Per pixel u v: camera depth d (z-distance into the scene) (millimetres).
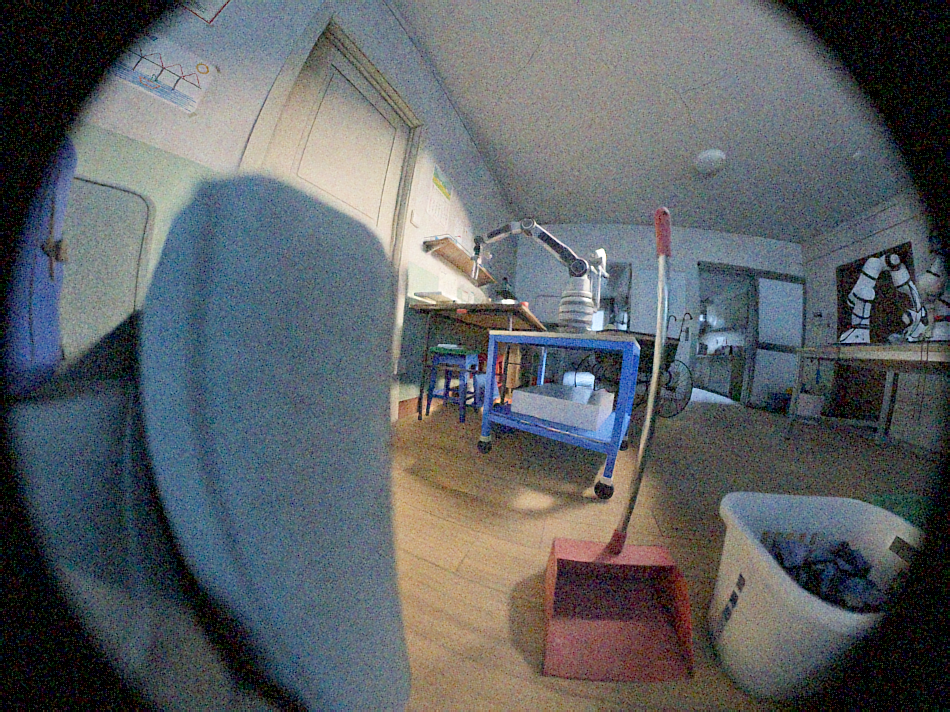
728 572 244
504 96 1403
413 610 336
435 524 591
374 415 112
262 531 62
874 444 790
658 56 791
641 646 247
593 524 607
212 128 360
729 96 836
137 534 51
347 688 81
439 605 354
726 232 2512
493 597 380
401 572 420
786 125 777
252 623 58
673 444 1240
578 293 995
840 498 214
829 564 141
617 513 651
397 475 820
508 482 843
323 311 80
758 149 1123
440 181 1527
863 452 726
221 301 51
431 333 1712
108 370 221
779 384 2302
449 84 1307
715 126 1133
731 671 146
